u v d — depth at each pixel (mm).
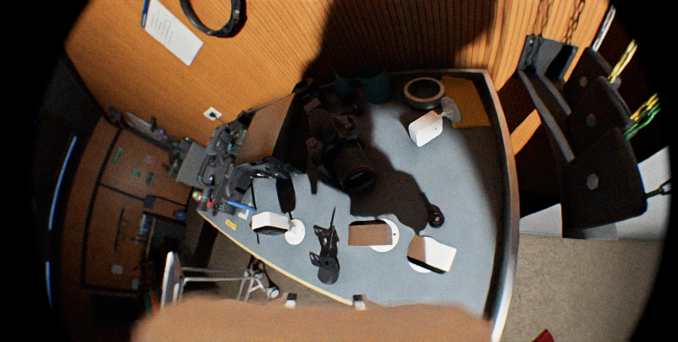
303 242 343
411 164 309
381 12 247
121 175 1569
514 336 513
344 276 283
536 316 493
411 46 312
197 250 2199
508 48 207
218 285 1673
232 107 721
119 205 1542
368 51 359
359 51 364
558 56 138
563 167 146
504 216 204
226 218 504
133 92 539
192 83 531
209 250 2004
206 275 1862
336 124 294
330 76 472
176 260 668
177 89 567
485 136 262
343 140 284
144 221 1929
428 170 291
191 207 2911
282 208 402
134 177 1844
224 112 776
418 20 243
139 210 1965
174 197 2750
